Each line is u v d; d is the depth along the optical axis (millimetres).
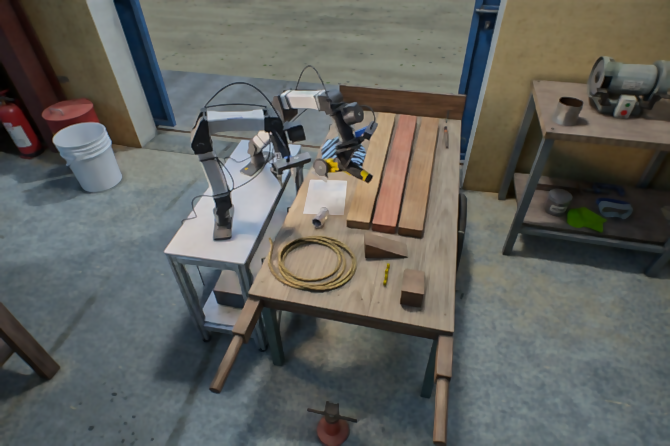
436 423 1121
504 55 2166
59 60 2835
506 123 2404
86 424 1658
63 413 1692
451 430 1625
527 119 2289
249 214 1682
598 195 2354
